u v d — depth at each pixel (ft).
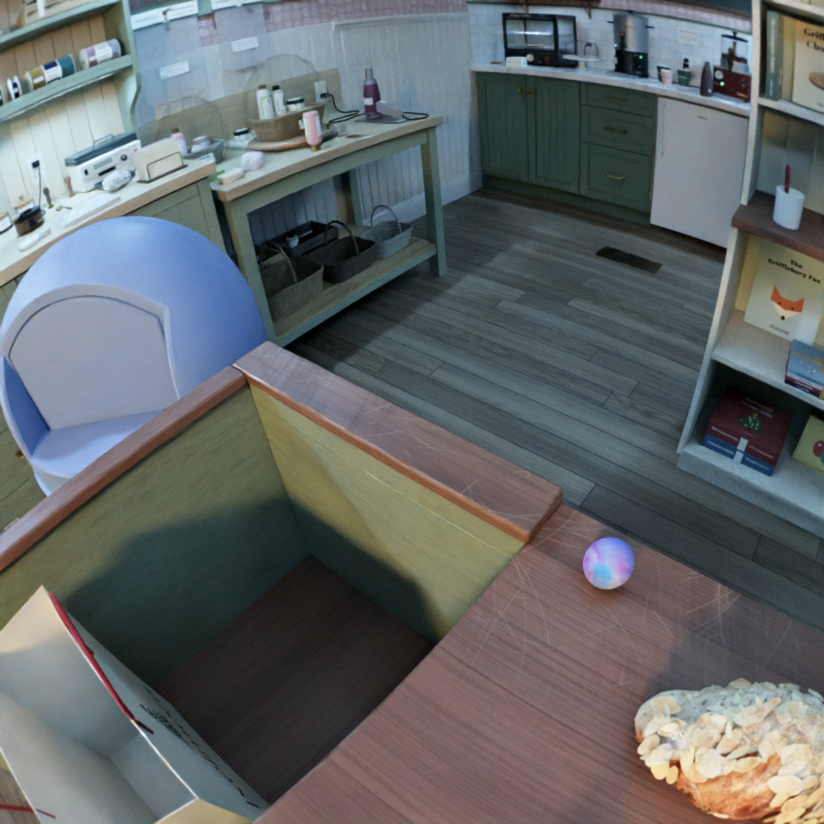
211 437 1.875
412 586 1.963
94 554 1.623
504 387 6.481
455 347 7.170
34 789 0.904
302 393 1.721
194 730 1.901
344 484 1.839
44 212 4.852
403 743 0.951
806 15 2.411
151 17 4.879
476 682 1.041
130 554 1.752
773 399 4.929
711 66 8.084
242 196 5.434
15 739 1.056
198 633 2.176
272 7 6.242
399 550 1.848
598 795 0.812
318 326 7.871
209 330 2.193
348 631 2.259
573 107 9.215
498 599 1.188
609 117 8.855
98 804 1.216
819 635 0.950
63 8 3.624
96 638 1.725
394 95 8.842
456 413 6.215
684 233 9.283
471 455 1.459
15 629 1.253
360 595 2.395
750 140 3.217
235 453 1.994
